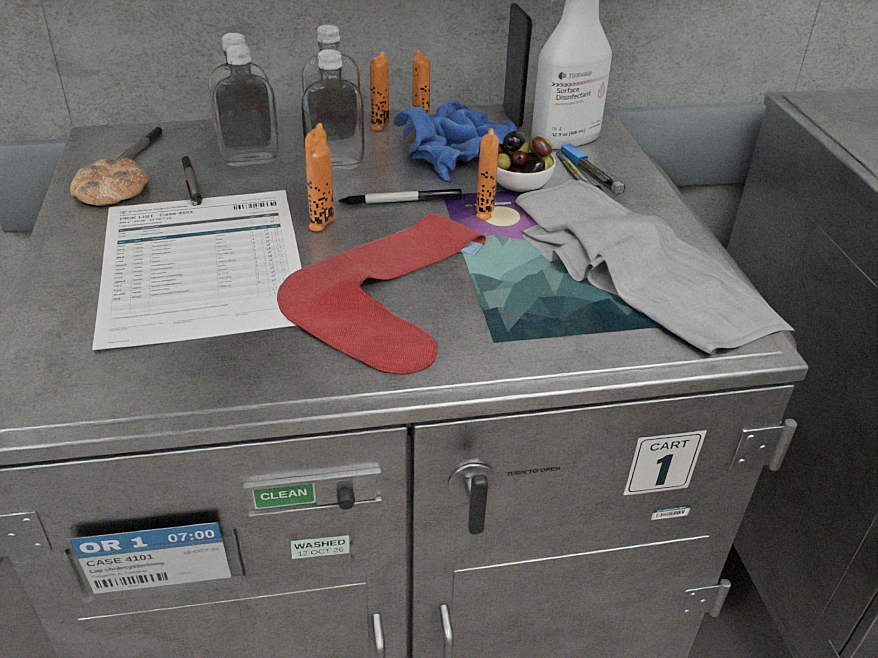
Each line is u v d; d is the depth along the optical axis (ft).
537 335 2.832
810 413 4.410
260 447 2.571
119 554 2.728
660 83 4.618
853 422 4.053
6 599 5.665
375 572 3.067
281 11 4.028
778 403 2.873
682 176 4.943
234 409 2.533
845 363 4.077
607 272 3.113
